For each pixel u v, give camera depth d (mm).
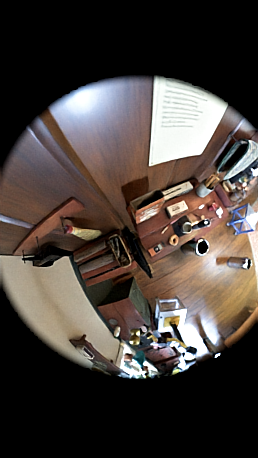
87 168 217
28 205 173
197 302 1422
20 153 62
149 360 615
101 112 98
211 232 1691
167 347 673
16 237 211
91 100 65
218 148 324
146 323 738
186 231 831
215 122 158
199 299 1435
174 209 530
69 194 261
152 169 354
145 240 846
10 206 119
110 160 232
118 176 312
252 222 1095
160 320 997
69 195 265
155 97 88
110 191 370
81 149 157
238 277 1450
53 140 100
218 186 1147
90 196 333
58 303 434
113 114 111
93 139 149
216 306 1353
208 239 1667
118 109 104
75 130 108
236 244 1614
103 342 483
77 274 847
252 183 1878
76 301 615
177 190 562
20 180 104
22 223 202
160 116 140
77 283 776
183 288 1506
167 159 319
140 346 698
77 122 94
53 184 190
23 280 269
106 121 122
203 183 481
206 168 538
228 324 1149
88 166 213
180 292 1492
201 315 1339
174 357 584
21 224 199
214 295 1423
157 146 241
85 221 484
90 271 854
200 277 1531
